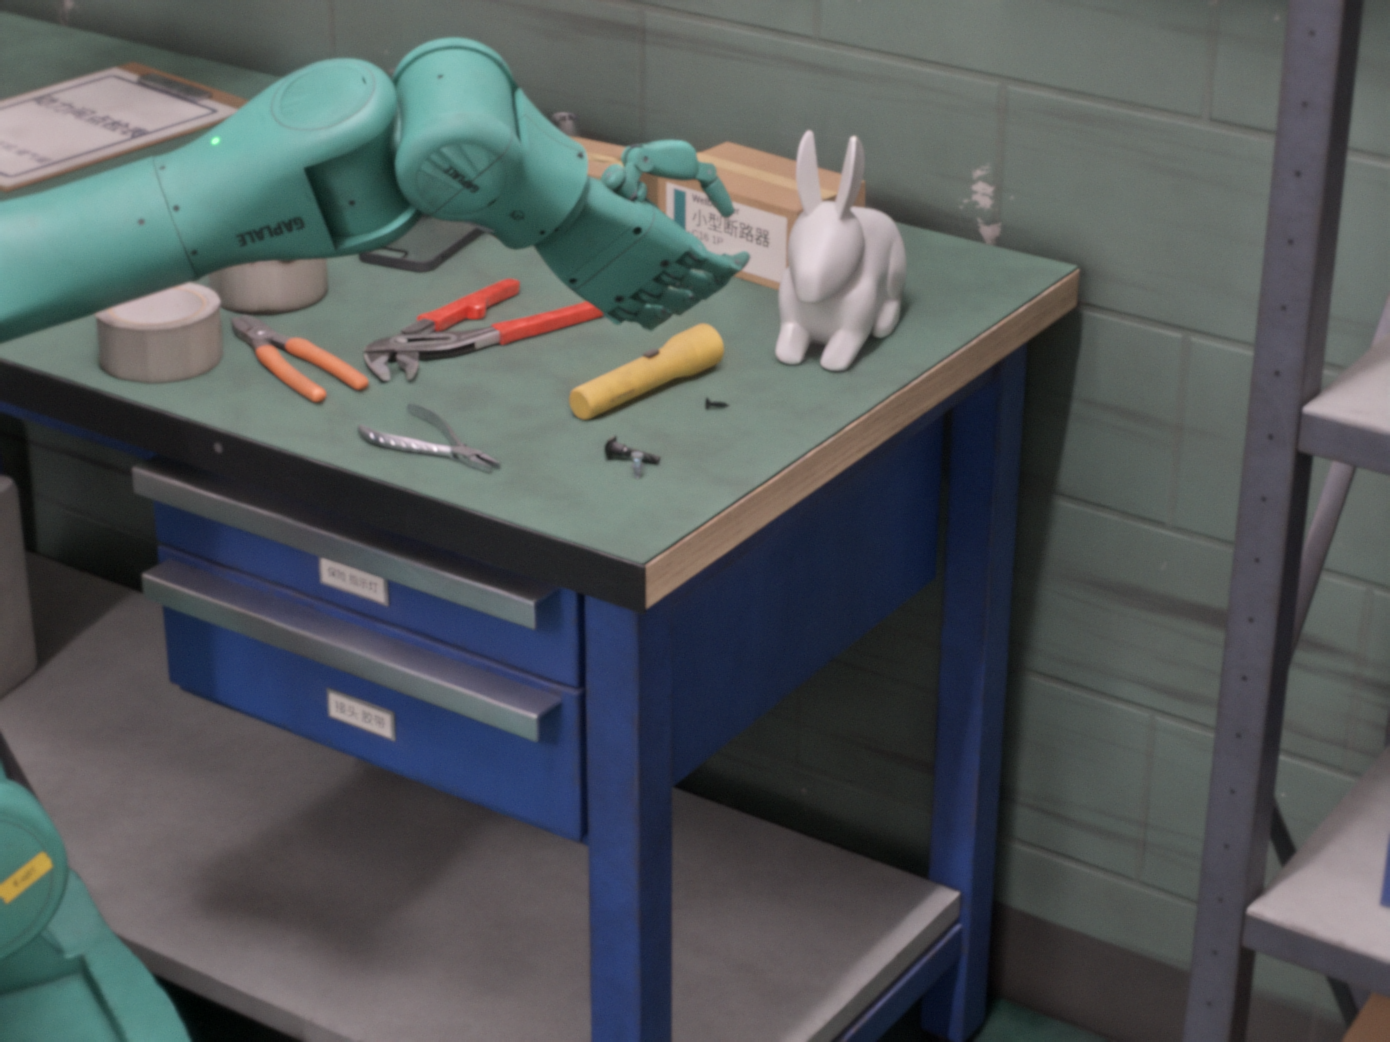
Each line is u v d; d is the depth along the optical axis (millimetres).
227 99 3023
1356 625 2635
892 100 2702
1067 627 2820
